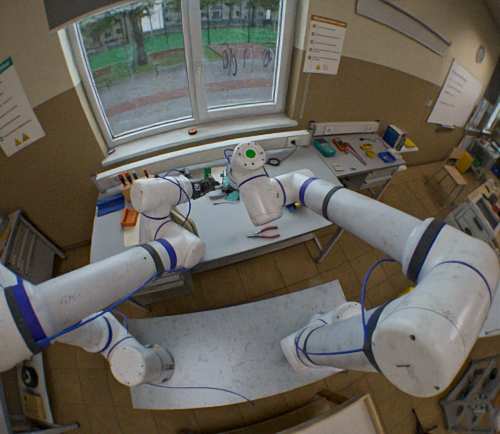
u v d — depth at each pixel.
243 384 0.735
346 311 0.678
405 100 1.567
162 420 0.953
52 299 0.238
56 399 0.819
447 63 1.181
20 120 0.679
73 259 1.676
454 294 0.152
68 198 1.298
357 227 0.422
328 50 1.056
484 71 1.234
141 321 0.881
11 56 0.379
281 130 1.545
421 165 2.789
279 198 0.635
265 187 0.625
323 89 1.322
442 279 0.183
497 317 0.523
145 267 0.443
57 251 1.534
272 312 0.944
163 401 0.654
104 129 1.152
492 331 0.450
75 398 0.893
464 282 0.156
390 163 1.539
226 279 1.674
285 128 1.540
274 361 0.802
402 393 1.000
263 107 1.442
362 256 1.804
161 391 0.684
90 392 0.970
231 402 0.680
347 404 0.678
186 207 1.143
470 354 1.019
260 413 1.043
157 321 0.890
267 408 1.067
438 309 0.148
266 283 1.661
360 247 1.862
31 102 0.657
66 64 0.633
